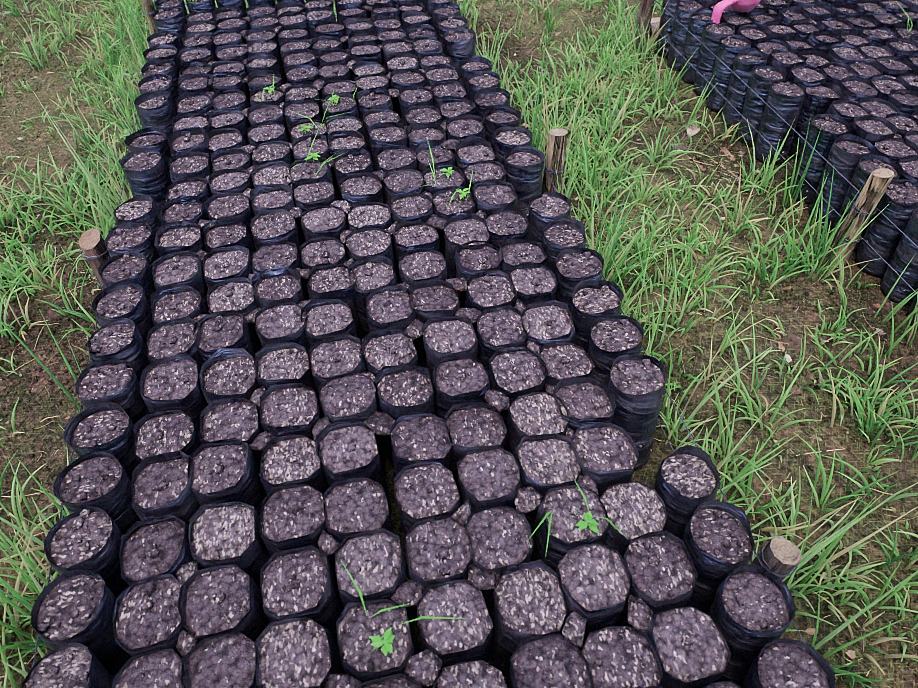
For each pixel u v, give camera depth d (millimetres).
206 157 1470
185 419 997
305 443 975
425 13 2116
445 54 1886
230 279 1194
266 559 905
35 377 1272
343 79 1718
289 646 776
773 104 1661
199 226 1287
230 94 1668
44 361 1299
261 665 763
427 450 961
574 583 827
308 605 812
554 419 997
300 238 1411
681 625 794
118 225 1288
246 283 1200
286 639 782
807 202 1628
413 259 1231
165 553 860
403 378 1054
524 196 1465
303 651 772
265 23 1946
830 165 1502
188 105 1616
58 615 798
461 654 777
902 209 1349
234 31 1902
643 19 2122
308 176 1410
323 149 1482
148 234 1277
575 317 1161
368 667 758
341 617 796
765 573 833
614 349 1081
